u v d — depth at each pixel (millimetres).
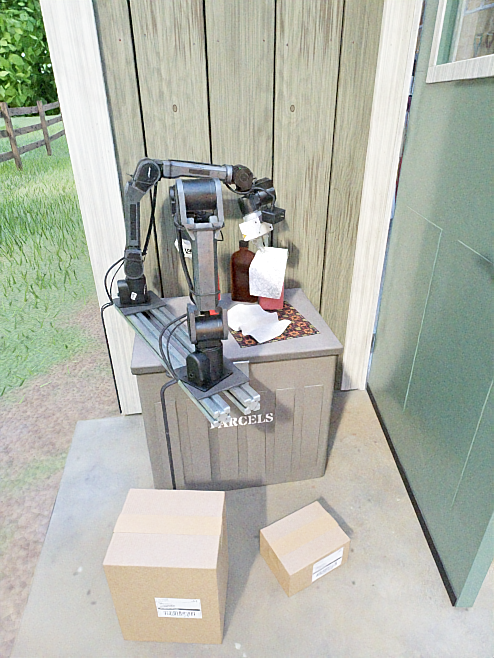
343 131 1385
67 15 1115
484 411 934
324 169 1433
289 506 1366
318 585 1142
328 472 1489
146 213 1405
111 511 1356
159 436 1256
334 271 1620
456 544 1066
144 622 986
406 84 1339
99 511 1356
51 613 1086
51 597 1120
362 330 1746
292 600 1108
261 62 1255
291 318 1362
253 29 1214
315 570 1120
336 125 1375
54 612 1088
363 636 1032
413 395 1348
